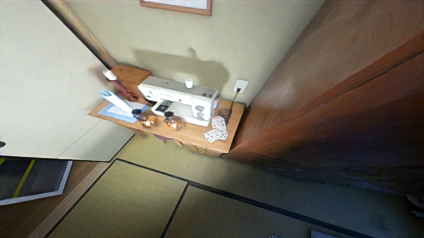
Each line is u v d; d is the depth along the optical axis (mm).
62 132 775
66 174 1155
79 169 1213
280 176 1256
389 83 141
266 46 494
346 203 1144
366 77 141
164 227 993
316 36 283
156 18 510
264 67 585
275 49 496
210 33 507
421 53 110
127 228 980
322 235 970
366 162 386
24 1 478
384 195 1196
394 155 298
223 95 889
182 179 1201
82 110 827
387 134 232
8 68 507
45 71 603
